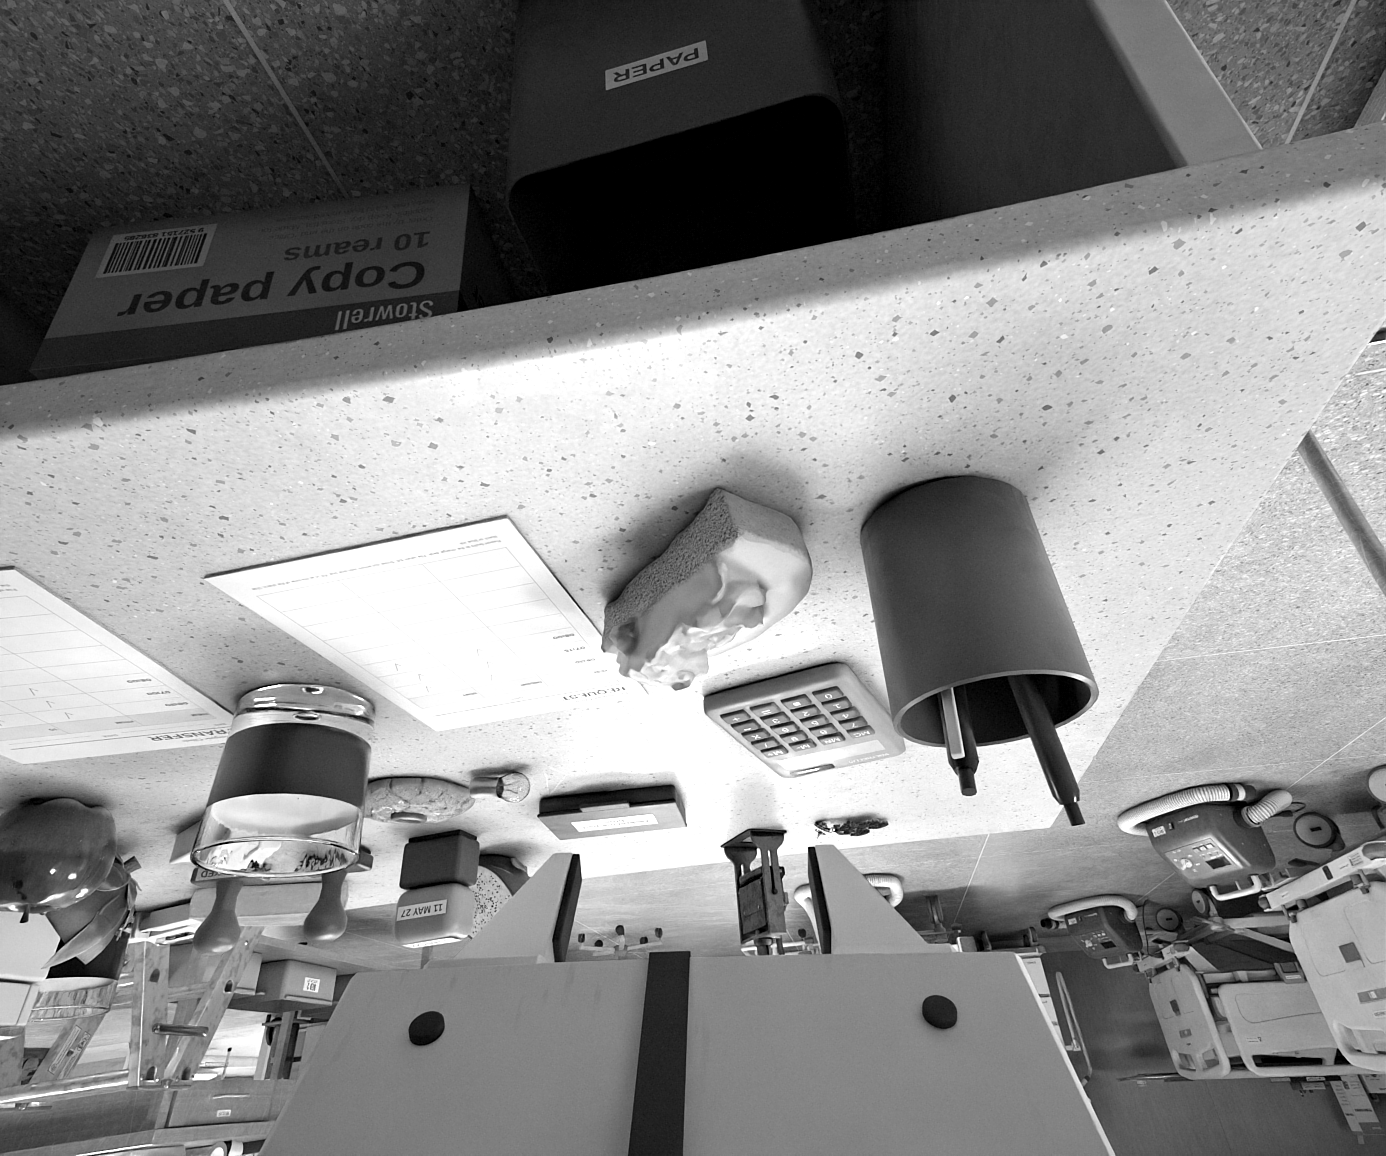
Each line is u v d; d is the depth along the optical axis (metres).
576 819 0.724
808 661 0.531
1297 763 3.260
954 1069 0.147
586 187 1.023
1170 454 0.377
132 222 1.063
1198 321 0.312
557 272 0.846
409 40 0.907
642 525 0.394
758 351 0.307
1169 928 5.757
